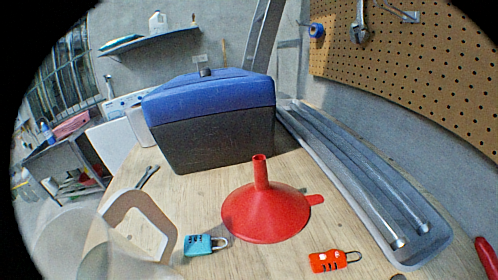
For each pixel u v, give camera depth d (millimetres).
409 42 179
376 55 266
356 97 414
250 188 216
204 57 1124
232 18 943
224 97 234
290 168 325
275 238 200
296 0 441
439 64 152
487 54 66
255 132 296
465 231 178
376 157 307
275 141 408
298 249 196
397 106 297
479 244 97
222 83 221
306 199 260
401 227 206
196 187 286
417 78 206
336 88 484
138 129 362
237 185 290
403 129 302
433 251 142
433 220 190
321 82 552
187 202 258
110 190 272
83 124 966
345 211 241
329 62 429
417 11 116
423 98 213
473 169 166
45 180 982
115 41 607
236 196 231
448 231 161
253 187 212
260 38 494
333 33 350
